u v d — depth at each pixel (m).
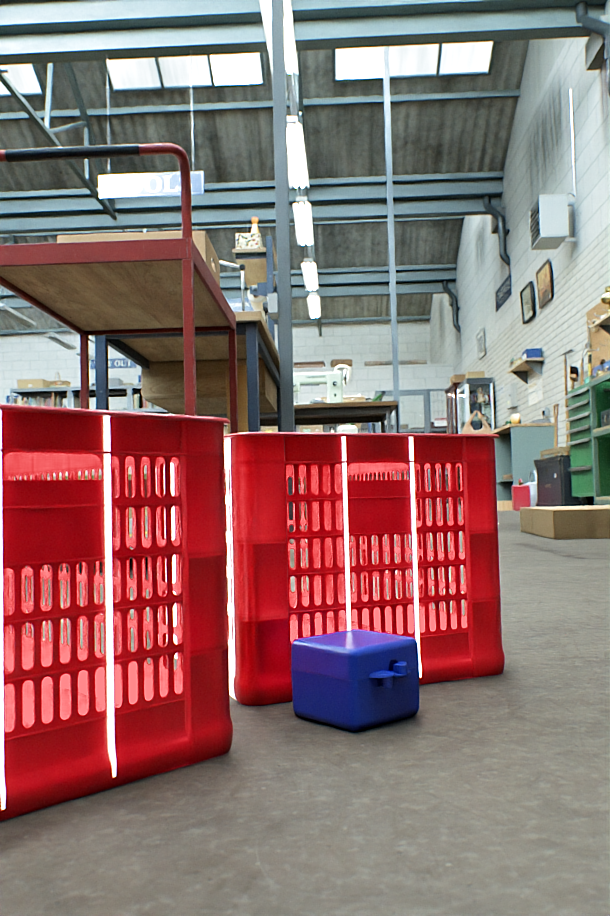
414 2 6.805
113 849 0.397
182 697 0.522
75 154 1.947
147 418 0.514
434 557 0.740
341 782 0.482
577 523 2.859
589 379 5.898
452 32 6.849
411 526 0.732
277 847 0.395
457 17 6.928
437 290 15.666
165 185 6.970
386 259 15.365
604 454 5.935
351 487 0.711
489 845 0.391
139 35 7.041
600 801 0.442
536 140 9.276
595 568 1.769
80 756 0.471
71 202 11.382
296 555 0.688
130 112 10.176
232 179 11.185
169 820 0.431
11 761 0.443
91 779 0.471
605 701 0.652
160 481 0.611
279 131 3.803
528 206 9.736
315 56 9.628
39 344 20.462
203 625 0.532
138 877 0.367
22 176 11.102
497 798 0.451
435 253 15.231
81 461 0.693
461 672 0.739
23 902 0.346
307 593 1.074
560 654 0.845
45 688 0.707
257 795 0.465
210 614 0.537
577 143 7.755
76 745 0.470
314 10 6.862
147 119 10.328
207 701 0.531
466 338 14.560
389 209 8.734
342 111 10.254
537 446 8.752
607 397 5.954
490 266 12.174
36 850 0.398
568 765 0.502
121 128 10.477
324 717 0.599
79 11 6.927
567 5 6.883
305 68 9.742
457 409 12.905
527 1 6.813
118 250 1.994
